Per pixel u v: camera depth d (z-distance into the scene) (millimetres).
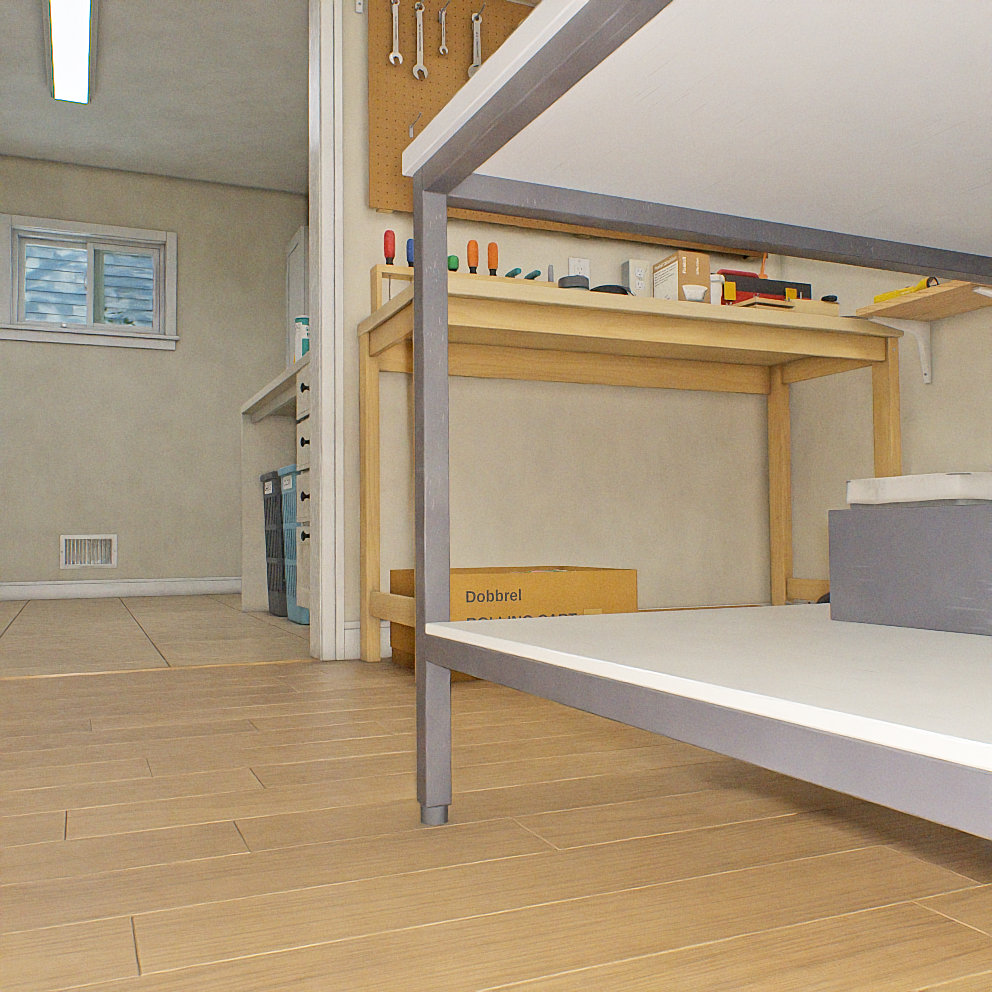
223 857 990
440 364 1120
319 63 2626
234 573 5723
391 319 2374
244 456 4292
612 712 737
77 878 933
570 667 796
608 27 761
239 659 2608
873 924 806
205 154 5340
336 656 2563
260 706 1876
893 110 989
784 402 3088
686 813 1131
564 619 1127
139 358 5562
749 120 1009
